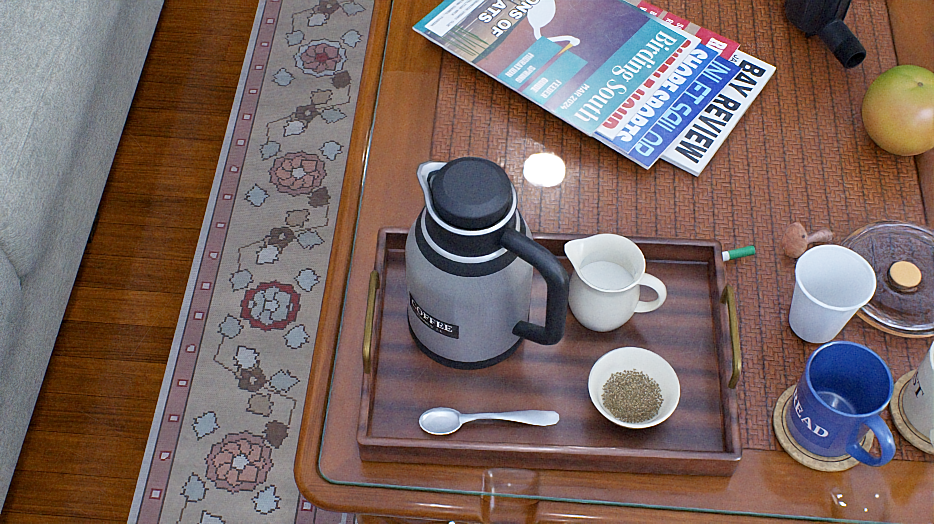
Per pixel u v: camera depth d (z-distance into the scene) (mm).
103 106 1842
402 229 1281
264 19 2244
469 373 1219
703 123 1417
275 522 1671
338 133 2084
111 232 1962
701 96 1429
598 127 1387
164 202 2000
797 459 1171
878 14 1551
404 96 1453
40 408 1775
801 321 1228
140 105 2124
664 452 1133
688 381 1217
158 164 2047
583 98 1411
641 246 1282
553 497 1155
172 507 1681
